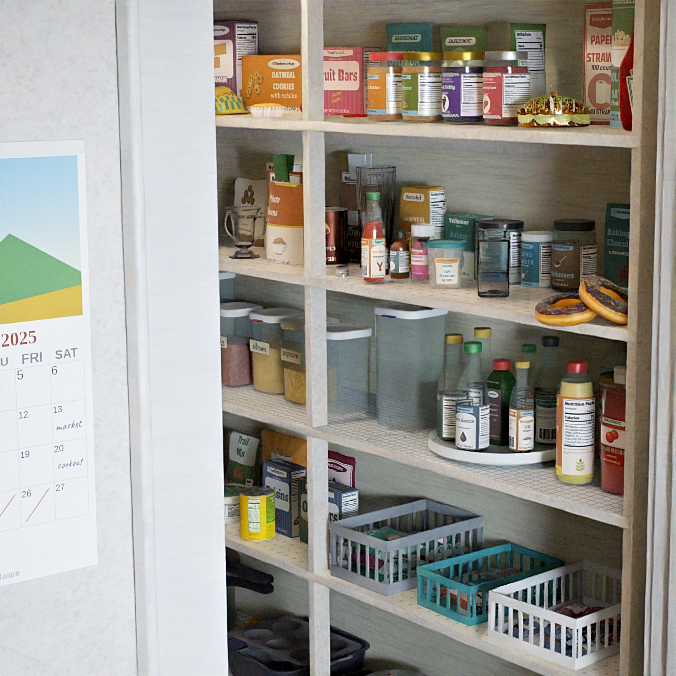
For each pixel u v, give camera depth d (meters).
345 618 3.613
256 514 3.370
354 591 3.078
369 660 3.561
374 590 3.060
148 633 1.636
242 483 3.731
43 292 1.533
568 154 2.883
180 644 1.673
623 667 2.543
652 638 2.392
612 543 2.938
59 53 1.515
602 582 2.969
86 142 1.546
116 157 1.569
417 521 3.372
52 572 1.580
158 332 1.605
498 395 2.877
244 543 3.374
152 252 1.588
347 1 3.322
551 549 3.065
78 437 1.579
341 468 3.433
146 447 1.602
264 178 3.660
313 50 3.006
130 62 1.535
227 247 3.558
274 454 3.598
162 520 1.638
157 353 1.607
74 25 1.521
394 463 3.410
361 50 3.195
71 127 1.534
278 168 3.271
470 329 3.173
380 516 3.225
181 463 1.643
